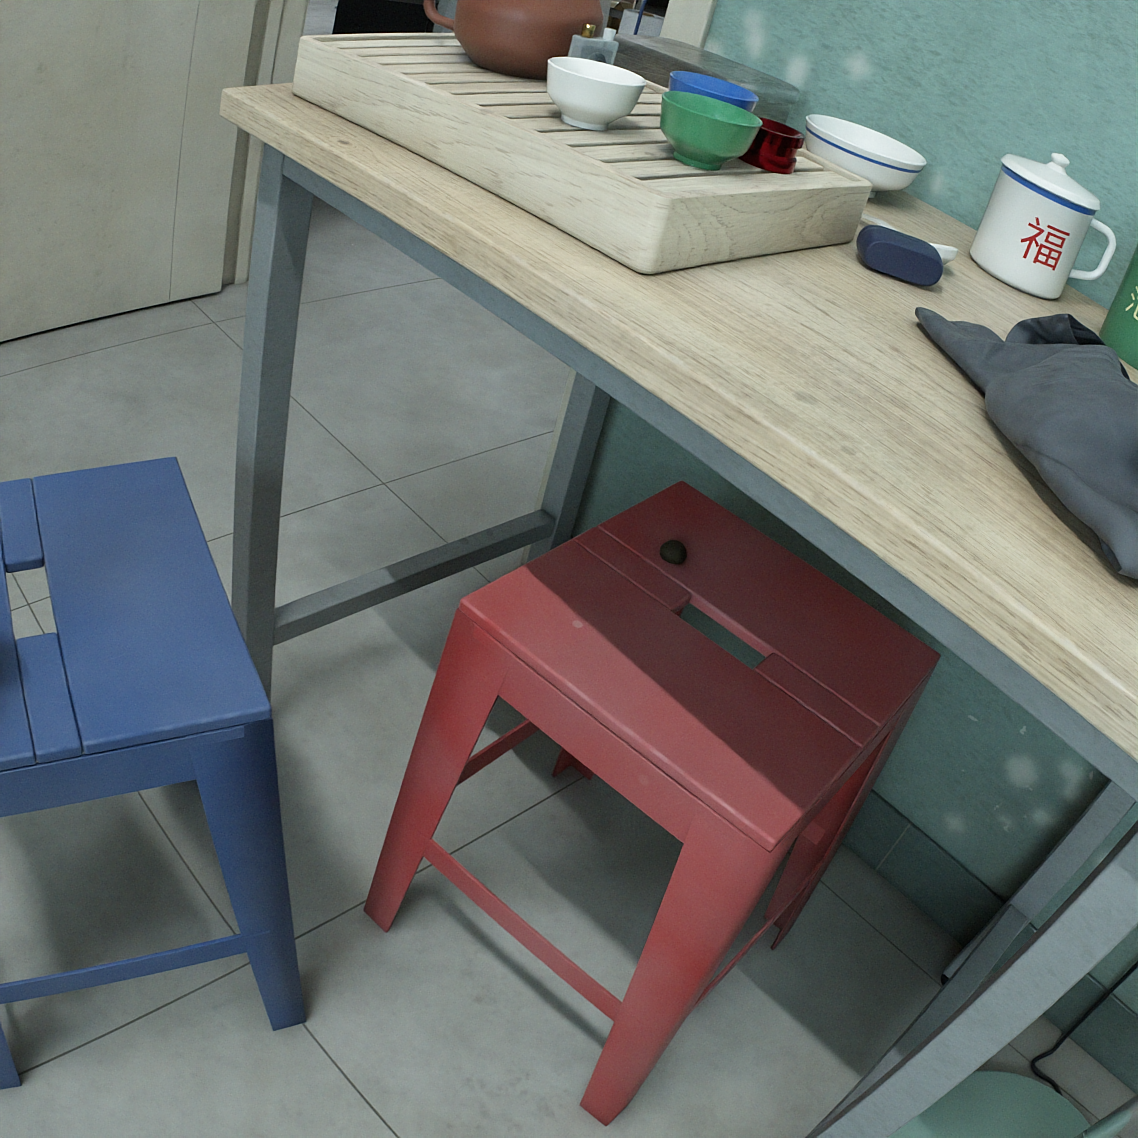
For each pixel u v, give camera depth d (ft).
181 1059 2.758
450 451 5.678
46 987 2.279
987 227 2.497
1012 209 2.401
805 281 2.056
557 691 2.400
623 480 4.427
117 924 3.065
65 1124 2.443
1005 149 2.767
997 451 1.651
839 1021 3.403
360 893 3.436
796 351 1.752
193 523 2.495
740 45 3.310
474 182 2.064
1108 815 2.896
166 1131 2.546
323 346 6.288
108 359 5.672
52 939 2.936
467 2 2.247
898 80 2.940
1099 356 1.689
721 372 1.611
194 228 6.087
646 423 4.231
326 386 5.928
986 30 2.651
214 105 5.610
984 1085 3.170
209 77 5.455
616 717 2.319
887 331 1.951
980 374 1.807
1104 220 2.614
